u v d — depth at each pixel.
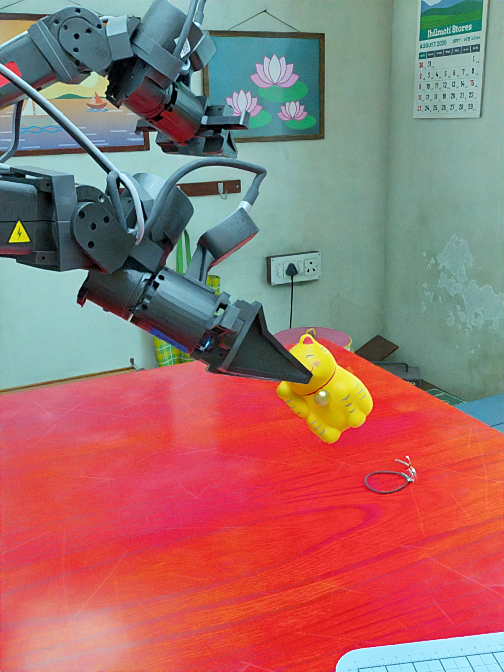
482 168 2.089
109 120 2.043
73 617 0.689
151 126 0.856
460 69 2.094
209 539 0.810
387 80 2.420
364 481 0.923
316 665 0.620
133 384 1.290
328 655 0.631
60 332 2.161
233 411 1.159
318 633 0.658
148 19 0.716
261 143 2.280
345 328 2.635
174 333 0.560
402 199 2.469
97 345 2.225
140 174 0.577
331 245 2.506
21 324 2.102
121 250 0.523
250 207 0.598
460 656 0.623
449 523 0.827
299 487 0.917
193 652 0.639
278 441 1.048
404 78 2.355
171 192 0.570
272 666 0.620
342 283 2.572
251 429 1.091
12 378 2.135
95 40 0.701
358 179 2.479
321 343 1.489
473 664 0.613
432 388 2.362
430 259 2.379
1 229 0.452
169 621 0.680
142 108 0.749
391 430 1.073
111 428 1.108
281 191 2.359
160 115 0.773
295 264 2.411
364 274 2.604
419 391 1.220
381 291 2.661
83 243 0.493
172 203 0.570
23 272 2.063
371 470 0.955
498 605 0.689
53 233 0.481
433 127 2.260
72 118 1.997
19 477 0.964
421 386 2.413
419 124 2.321
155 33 0.712
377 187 2.523
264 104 2.239
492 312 2.145
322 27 2.262
